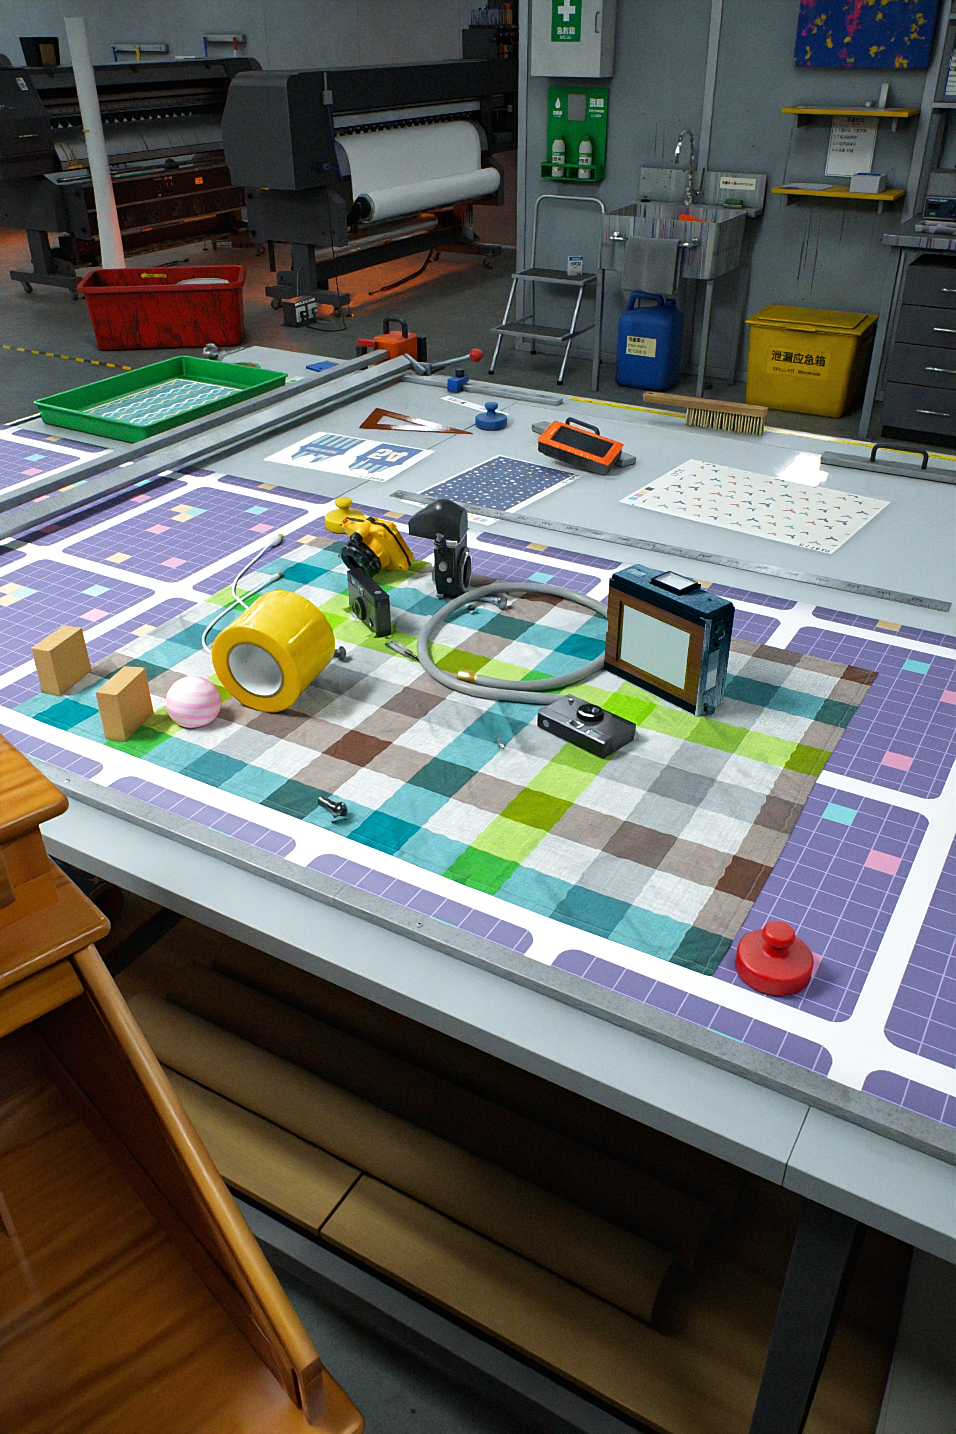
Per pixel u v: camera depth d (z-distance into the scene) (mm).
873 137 5163
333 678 1568
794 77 5221
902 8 4832
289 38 9541
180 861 1232
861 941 1121
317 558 1915
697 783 1350
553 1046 1009
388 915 1136
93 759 1402
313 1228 1581
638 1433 1364
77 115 7823
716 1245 1553
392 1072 1700
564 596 1763
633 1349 1432
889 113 4882
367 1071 1707
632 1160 1596
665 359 5741
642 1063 992
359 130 7220
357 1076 1708
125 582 1839
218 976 1876
